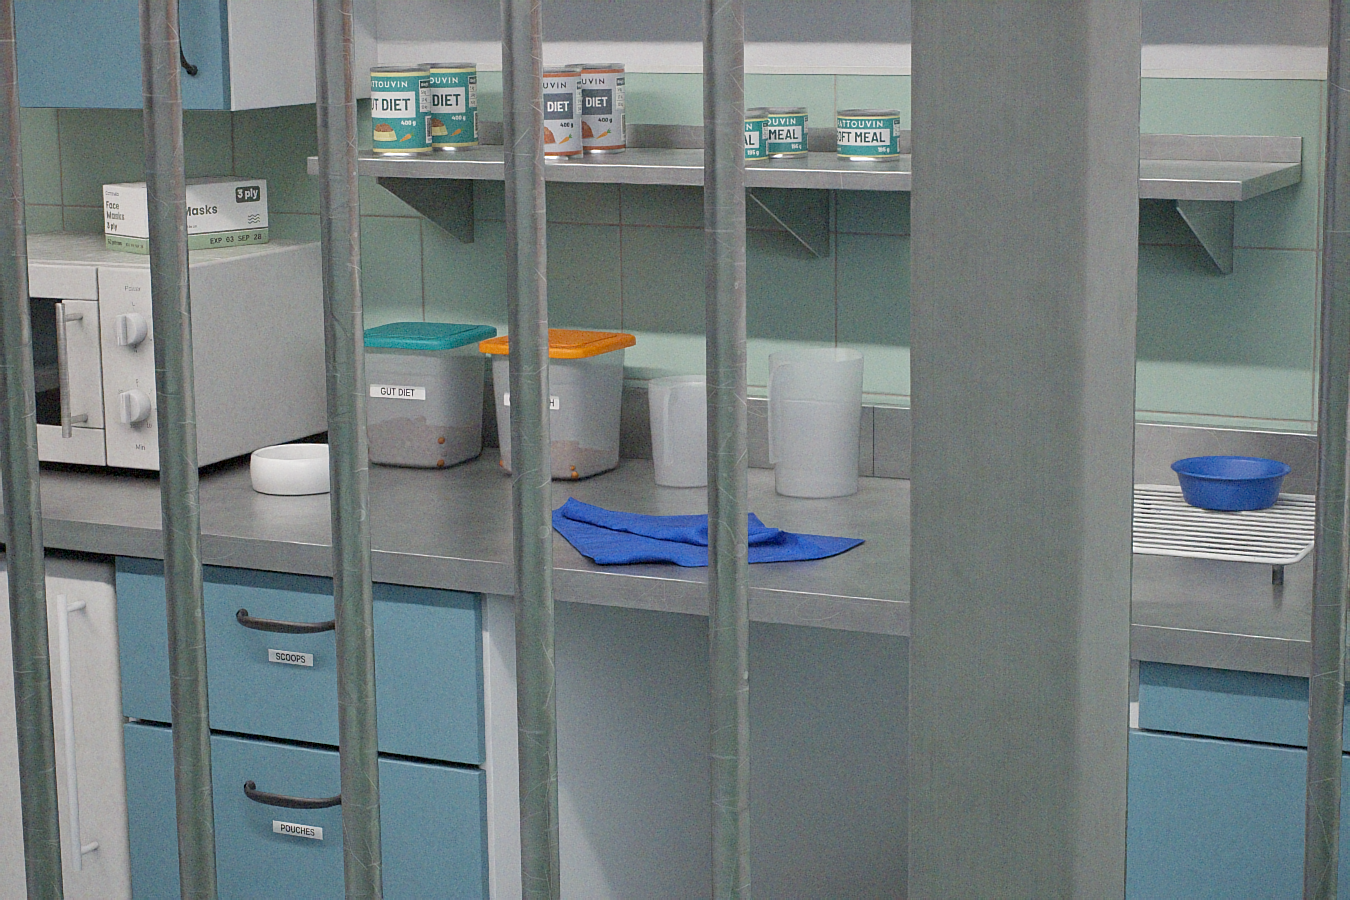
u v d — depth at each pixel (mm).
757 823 3574
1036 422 587
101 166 3890
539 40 646
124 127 3861
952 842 612
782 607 2821
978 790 607
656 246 3524
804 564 2935
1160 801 2696
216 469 3524
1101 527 600
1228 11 3149
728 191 627
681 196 3496
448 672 3040
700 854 3573
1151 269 3241
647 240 3528
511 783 3101
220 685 3182
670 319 3533
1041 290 581
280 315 3602
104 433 3470
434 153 3450
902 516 3178
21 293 726
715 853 658
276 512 3245
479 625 3024
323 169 674
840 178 3108
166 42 690
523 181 650
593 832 3293
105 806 3307
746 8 3413
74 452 3492
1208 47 3166
